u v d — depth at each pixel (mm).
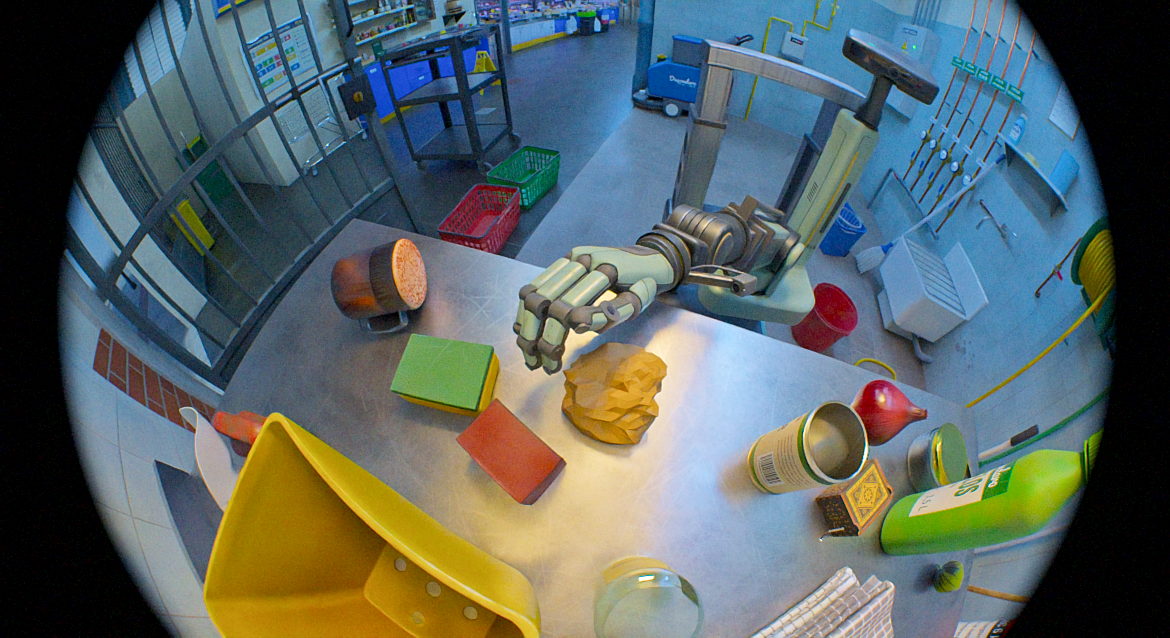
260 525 97
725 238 328
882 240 1840
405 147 2596
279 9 1145
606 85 3500
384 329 343
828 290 1260
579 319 187
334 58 2235
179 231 1375
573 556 215
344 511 168
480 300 368
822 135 590
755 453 247
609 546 220
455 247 421
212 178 2462
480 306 363
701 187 789
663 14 2349
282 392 284
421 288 348
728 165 2262
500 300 367
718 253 332
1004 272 604
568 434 280
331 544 151
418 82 3319
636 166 2179
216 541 61
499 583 109
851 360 1260
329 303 367
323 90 612
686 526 227
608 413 250
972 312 829
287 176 2434
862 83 1941
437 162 2325
